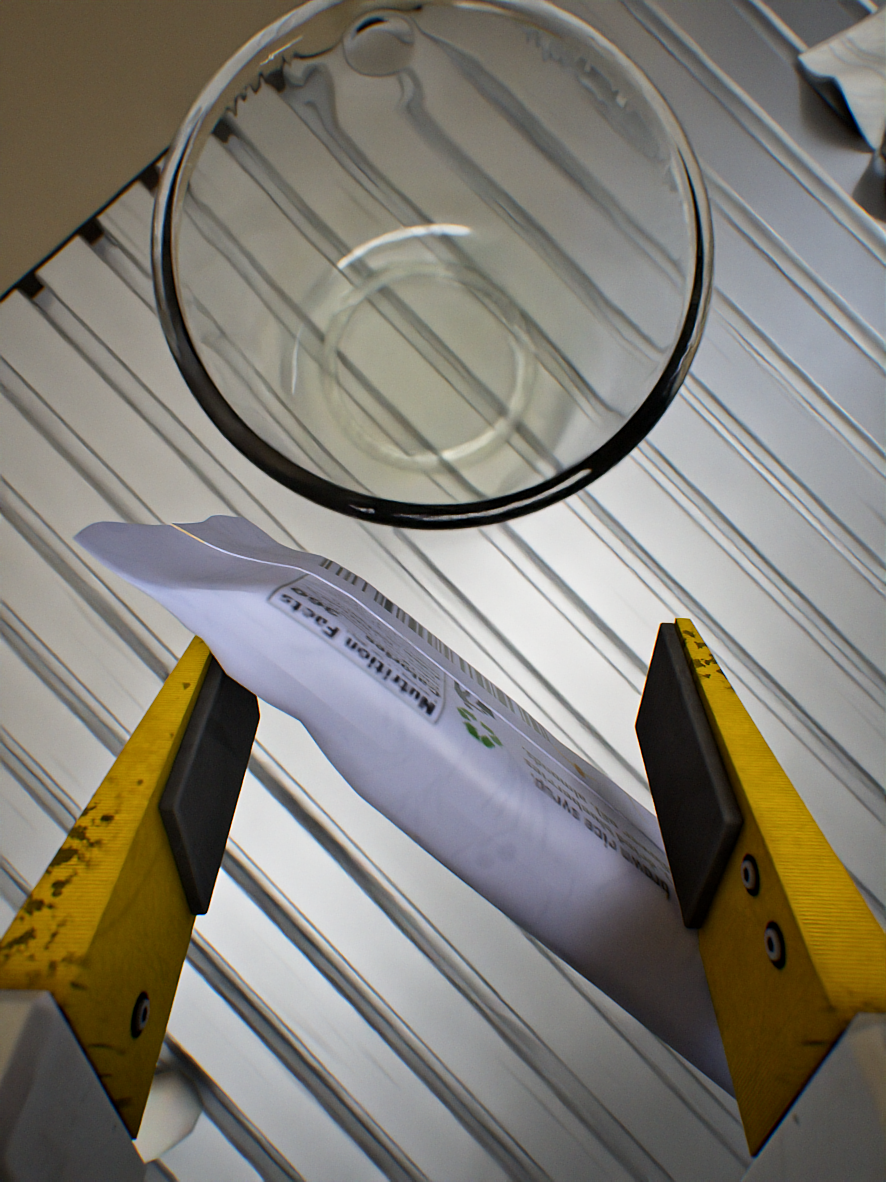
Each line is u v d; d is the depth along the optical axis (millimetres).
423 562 337
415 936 320
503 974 315
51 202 308
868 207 340
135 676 319
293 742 319
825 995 64
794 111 342
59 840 314
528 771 95
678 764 96
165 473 324
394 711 90
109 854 73
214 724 94
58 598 320
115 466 324
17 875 324
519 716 120
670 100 341
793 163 347
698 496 332
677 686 97
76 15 257
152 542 94
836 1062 60
